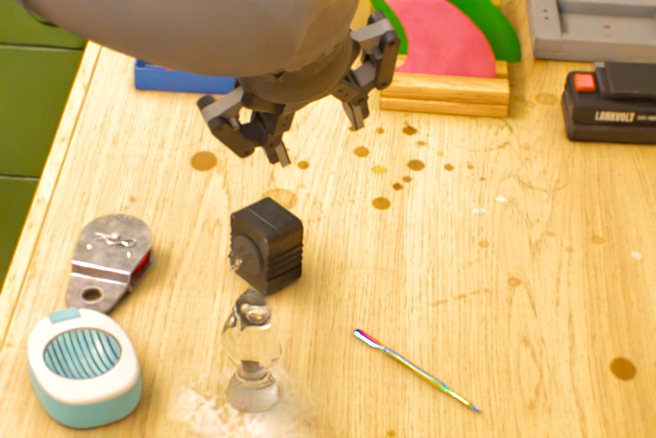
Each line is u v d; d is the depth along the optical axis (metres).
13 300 1.330
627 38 1.701
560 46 1.700
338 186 1.494
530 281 1.388
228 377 1.263
